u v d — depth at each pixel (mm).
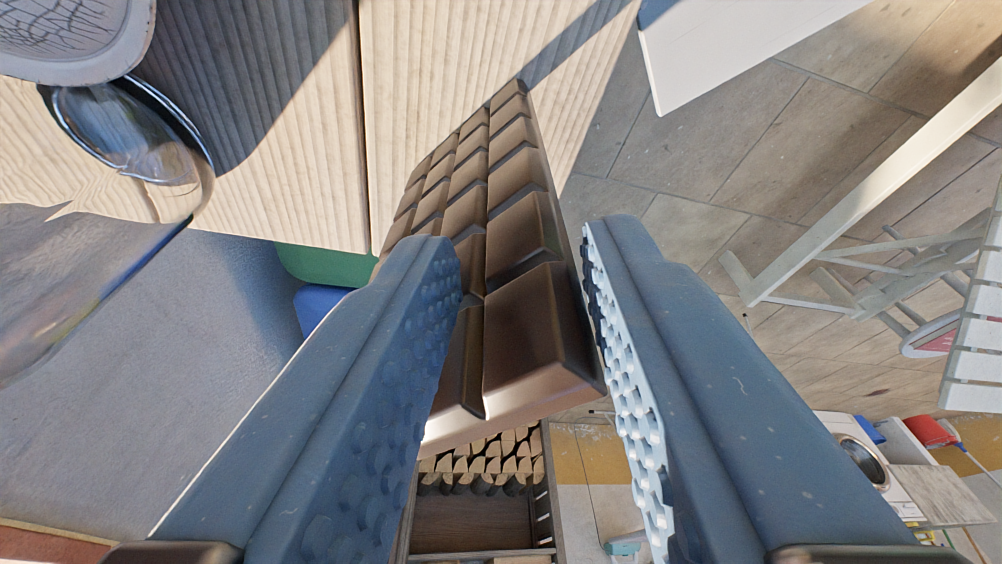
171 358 609
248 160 196
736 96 991
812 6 310
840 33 888
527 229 79
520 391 55
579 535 2353
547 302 60
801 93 995
